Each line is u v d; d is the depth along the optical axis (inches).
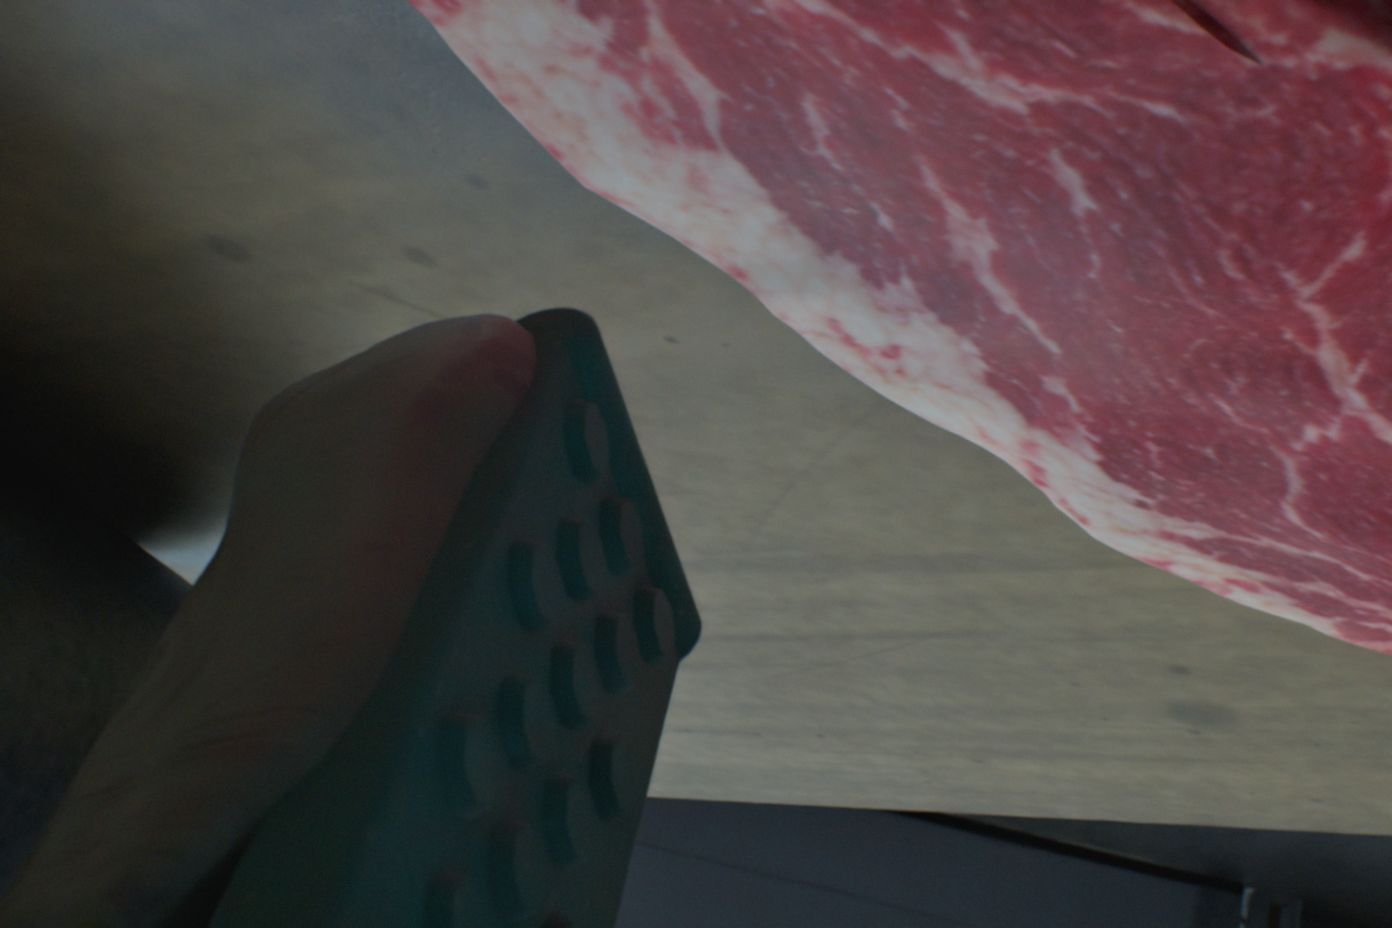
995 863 112.82
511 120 4.46
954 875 112.46
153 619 7.14
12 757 6.21
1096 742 7.63
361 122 4.62
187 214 5.28
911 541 6.20
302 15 4.26
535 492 2.46
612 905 2.50
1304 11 2.96
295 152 4.83
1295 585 4.92
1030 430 4.45
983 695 7.43
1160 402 4.17
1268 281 3.54
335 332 5.76
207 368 6.25
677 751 9.25
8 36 4.64
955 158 3.46
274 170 4.94
